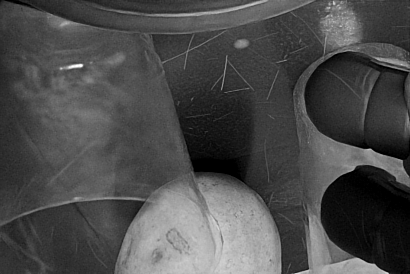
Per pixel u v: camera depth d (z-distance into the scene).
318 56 0.450
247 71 0.449
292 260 0.575
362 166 0.166
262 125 0.479
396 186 0.159
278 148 0.495
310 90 0.156
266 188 0.518
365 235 0.156
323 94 0.154
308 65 0.453
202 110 0.463
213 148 0.486
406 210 0.154
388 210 0.155
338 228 0.158
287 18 0.428
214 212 0.457
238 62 0.443
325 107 0.154
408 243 0.153
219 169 0.499
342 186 0.159
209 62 0.440
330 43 0.445
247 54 0.440
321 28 0.436
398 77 0.151
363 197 0.157
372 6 0.432
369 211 0.156
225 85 0.453
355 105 0.151
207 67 0.442
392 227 0.154
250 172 0.505
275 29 0.432
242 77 0.451
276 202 0.529
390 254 0.154
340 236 0.158
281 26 0.431
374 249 0.156
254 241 0.461
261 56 0.443
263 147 0.492
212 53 0.436
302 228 0.552
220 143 0.484
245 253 0.457
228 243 0.454
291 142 0.493
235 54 0.439
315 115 0.155
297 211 0.539
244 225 0.460
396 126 0.149
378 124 0.150
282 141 0.491
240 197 0.467
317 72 0.156
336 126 0.154
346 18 0.435
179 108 0.459
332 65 0.155
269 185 0.516
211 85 0.451
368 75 0.152
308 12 0.428
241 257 0.456
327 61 0.157
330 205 0.159
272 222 0.476
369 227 0.155
